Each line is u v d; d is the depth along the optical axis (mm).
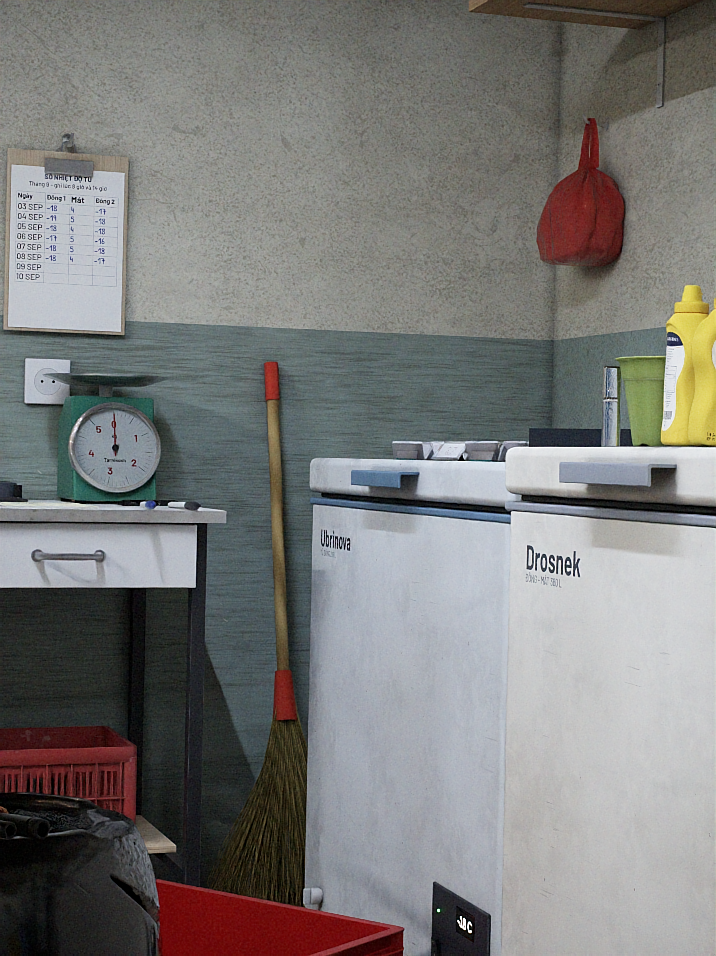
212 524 3661
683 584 1999
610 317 3642
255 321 3680
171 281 3625
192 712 3149
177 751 3648
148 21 3600
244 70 3663
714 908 1928
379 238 3759
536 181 3866
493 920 2564
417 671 2851
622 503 2171
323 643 3286
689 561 1988
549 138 3874
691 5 3363
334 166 3726
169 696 3640
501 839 2549
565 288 3836
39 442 3550
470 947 2628
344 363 3741
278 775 3512
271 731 3538
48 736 3517
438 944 2730
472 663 2648
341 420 3741
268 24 3677
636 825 2091
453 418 3818
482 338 3835
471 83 3816
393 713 2947
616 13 3419
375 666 3030
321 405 3727
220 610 3670
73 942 1914
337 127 3726
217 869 3463
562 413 3839
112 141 3583
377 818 3009
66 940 1910
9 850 1914
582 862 2217
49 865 1921
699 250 3320
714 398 2159
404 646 2906
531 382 3872
